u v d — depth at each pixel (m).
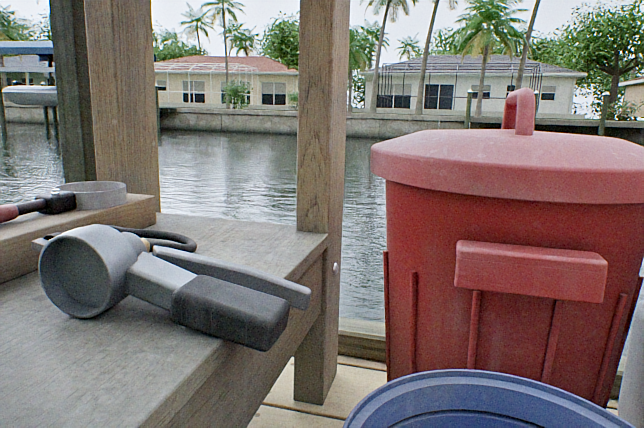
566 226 0.377
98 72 0.632
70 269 0.349
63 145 0.722
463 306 0.421
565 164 0.354
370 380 0.713
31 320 0.335
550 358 0.405
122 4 0.627
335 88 0.571
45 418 0.232
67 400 0.246
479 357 0.425
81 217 0.485
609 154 0.376
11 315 0.342
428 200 0.424
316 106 0.566
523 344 0.409
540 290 0.362
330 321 0.650
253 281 0.377
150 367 0.280
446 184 0.388
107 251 0.328
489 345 0.418
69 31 0.681
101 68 0.630
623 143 0.414
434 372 0.371
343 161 0.650
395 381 0.356
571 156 0.367
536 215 0.377
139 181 0.692
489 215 0.390
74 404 0.243
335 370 0.714
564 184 0.352
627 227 0.389
